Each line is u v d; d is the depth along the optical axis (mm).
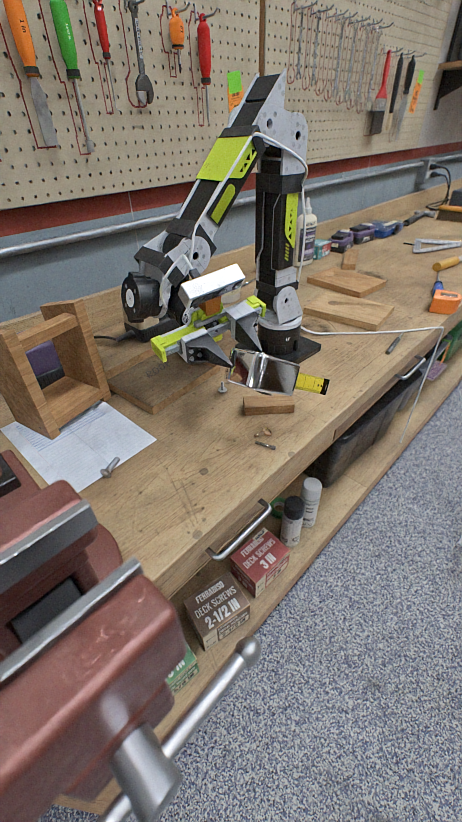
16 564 249
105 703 196
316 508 1182
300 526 1126
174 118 836
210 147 935
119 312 951
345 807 865
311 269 1266
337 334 875
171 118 831
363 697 1028
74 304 561
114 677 193
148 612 214
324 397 676
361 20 1066
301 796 881
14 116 633
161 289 498
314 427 611
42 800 191
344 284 1088
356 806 865
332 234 1525
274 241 631
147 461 560
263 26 908
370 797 876
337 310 940
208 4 784
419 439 1847
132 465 555
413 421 1660
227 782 904
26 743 170
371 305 959
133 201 874
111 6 665
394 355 789
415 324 904
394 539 1412
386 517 1491
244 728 983
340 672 1077
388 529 1447
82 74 677
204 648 944
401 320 925
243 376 463
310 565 1339
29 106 642
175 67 790
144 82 731
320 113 1169
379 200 1735
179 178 909
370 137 1422
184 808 871
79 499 285
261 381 456
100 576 388
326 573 1314
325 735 967
